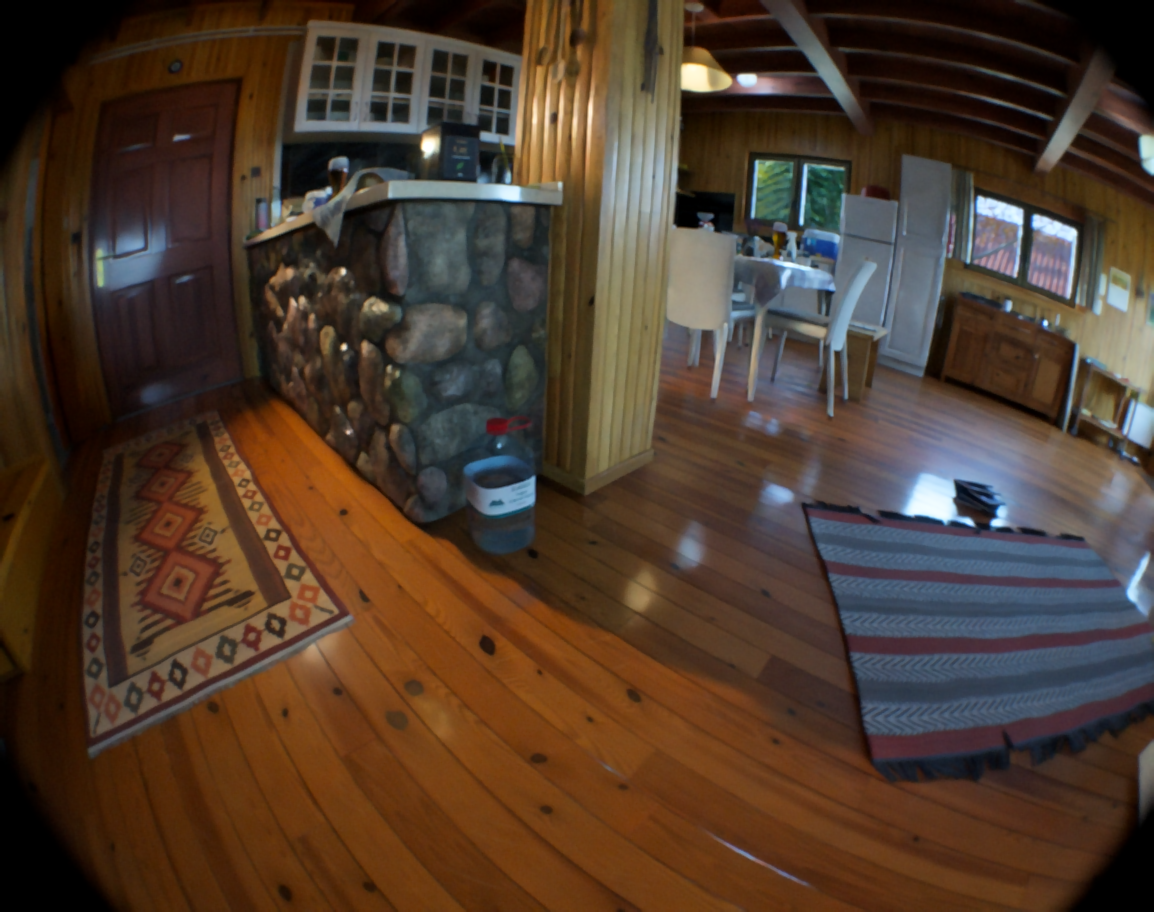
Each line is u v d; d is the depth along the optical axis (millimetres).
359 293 1143
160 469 1383
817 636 943
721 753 689
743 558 1210
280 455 1581
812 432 2090
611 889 466
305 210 1385
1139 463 2212
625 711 776
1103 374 2529
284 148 2065
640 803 605
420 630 917
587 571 1140
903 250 3363
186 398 2167
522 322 1288
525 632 944
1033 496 1598
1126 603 826
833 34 1961
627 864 505
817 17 1779
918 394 3041
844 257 3760
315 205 1328
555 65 998
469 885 452
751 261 2122
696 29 2479
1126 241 1845
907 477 1710
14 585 485
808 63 2547
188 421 1836
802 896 422
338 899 377
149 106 1209
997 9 816
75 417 1495
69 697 447
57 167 819
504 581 1086
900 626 944
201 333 2187
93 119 897
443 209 957
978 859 371
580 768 663
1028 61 1092
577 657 891
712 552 1231
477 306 1158
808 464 1765
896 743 652
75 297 1344
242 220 2086
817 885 434
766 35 2270
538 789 621
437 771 628
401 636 895
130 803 346
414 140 2627
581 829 559
